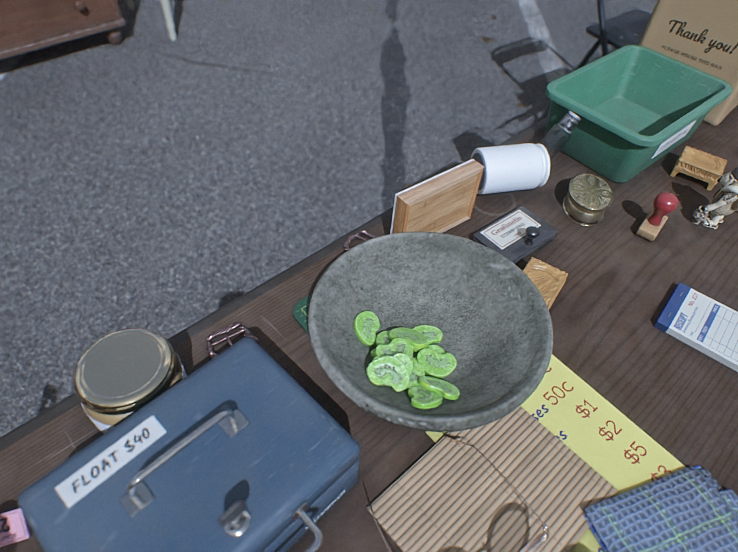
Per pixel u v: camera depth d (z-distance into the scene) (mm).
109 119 2269
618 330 706
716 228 848
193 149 2152
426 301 706
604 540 519
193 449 484
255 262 1756
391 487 553
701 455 594
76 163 2062
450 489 554
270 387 529
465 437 593
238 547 433
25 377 1442
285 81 2538
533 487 559
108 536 433
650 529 526
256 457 482
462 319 688
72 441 576
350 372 577
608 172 913
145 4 3046
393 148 2213
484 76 2649
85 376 538
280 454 485
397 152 2195
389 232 813
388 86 2546
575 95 990
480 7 3210
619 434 607
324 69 2630
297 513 460
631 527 527
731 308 740
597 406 630
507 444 589
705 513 539
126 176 2022
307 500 467
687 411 630
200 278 1700
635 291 753
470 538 523
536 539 510
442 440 589
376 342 637
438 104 2457
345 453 490
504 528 530
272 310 705
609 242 818
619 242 819
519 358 602
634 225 846
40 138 2159
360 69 2645
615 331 705
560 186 905
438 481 559
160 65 2591
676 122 860
